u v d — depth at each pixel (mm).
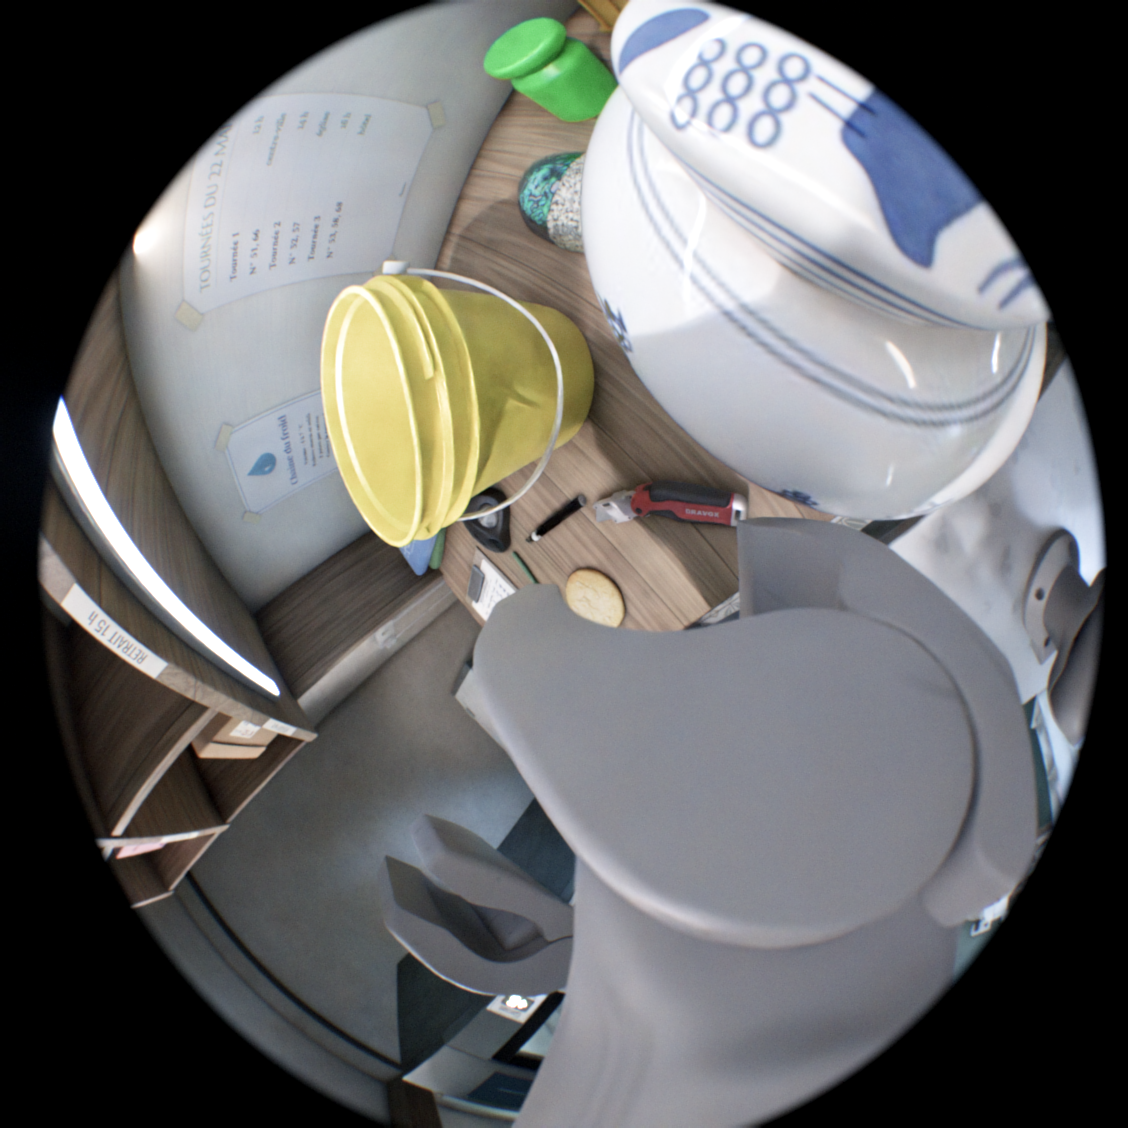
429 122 81
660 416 246
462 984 63
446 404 129
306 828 729
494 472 207
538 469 237
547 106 81
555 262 211
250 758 262
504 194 181
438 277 277
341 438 206
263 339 155
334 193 94
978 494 76
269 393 206
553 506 367
